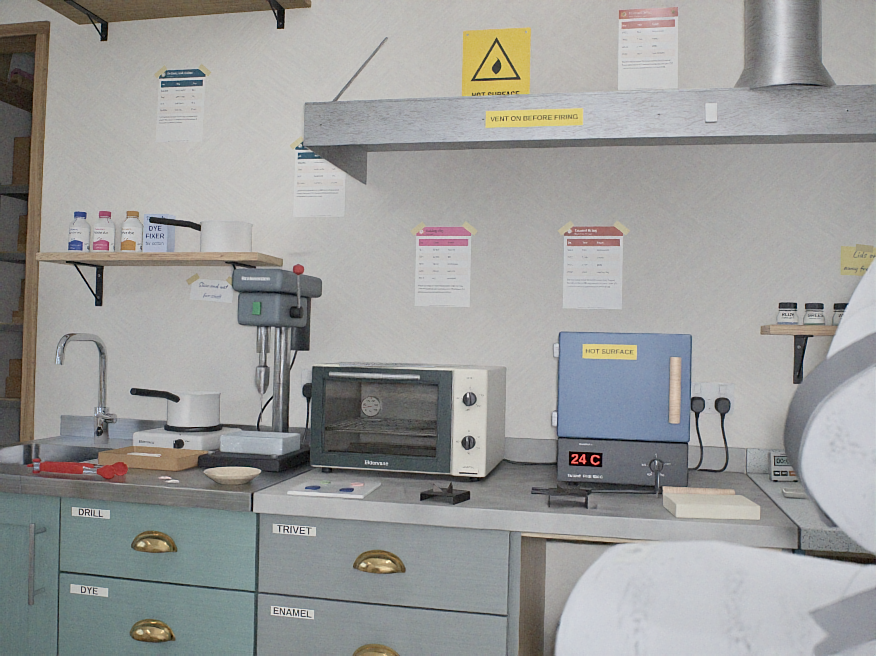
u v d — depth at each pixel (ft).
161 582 5.601
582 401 5.747
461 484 5.878
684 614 1.076
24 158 13.120
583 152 7.083
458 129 5.768
